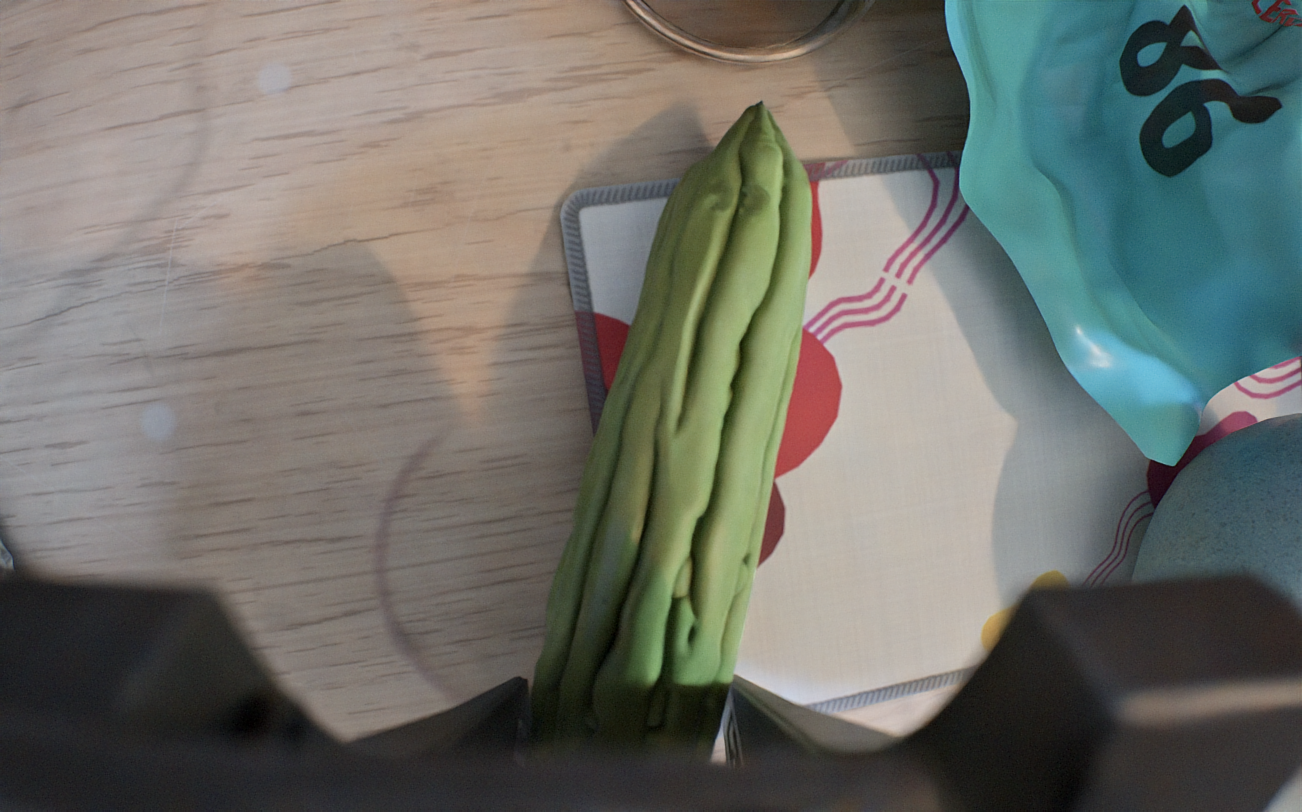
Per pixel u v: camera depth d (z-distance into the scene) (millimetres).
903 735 59
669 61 154
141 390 142
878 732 87
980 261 162
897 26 160
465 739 92
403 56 147
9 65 135
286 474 147
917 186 159
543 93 151
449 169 149
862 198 158
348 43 145
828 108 159
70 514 141
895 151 161
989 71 143
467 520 152
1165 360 157
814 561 159
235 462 145
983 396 163
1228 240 131
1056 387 166
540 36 150
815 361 158
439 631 152
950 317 162
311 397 147
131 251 141
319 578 148
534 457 153
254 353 145
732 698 130
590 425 155
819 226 157
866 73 160
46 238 138
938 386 162
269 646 147
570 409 154
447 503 151
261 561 147
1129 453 169
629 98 153
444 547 152
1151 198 143
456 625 152
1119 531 170
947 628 164
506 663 154
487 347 151
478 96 149
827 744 80
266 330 145
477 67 149
